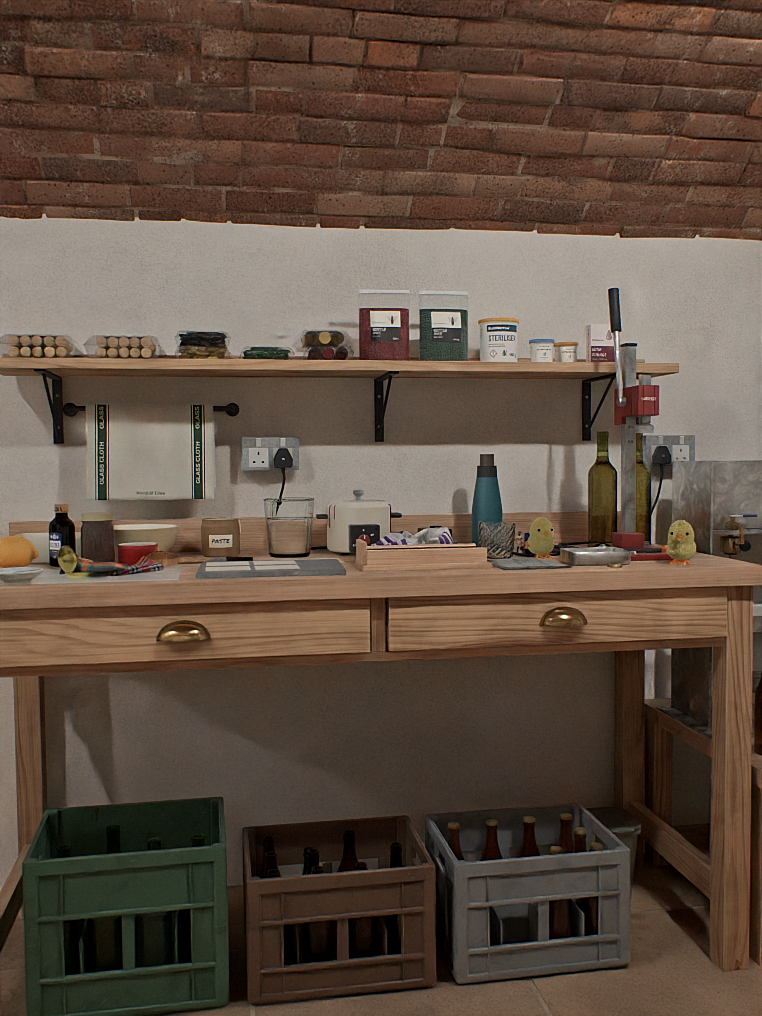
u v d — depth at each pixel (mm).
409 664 2584
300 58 2091
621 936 2094
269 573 1903
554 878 2068
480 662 2618
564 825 2306
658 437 2616
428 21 2033
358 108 2218
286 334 2487
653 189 2515
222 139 2256
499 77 2181
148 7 1954
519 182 2448
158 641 1846
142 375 2354
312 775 2554
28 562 2085
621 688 2603
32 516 2403
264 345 2481
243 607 1870
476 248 2562
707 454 2699
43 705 2381
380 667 2571
